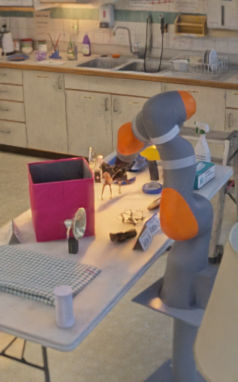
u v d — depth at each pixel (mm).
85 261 2650
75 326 2210
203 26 5278
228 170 3588
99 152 5562
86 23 5877
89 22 5859
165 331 3387
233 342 955
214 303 1015
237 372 950
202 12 5339
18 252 2704
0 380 3004
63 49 6064
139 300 2570
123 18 5691
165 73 5145
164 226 2403
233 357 955
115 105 5337
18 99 5778
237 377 950
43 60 5715
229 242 993
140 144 2710
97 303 2349
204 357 1021
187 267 2471
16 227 2882
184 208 2374
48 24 6065
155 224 2899
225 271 990
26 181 5442
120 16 5697
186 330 2608
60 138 5704
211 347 1002
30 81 5653
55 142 5743
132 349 3243
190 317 2446
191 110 2382
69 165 3015
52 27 6057
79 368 3099
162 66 5513
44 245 2788
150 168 3447
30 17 6133
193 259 2475
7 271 2557
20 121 5849
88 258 2674
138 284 3853
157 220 2921
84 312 2293
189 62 5010
